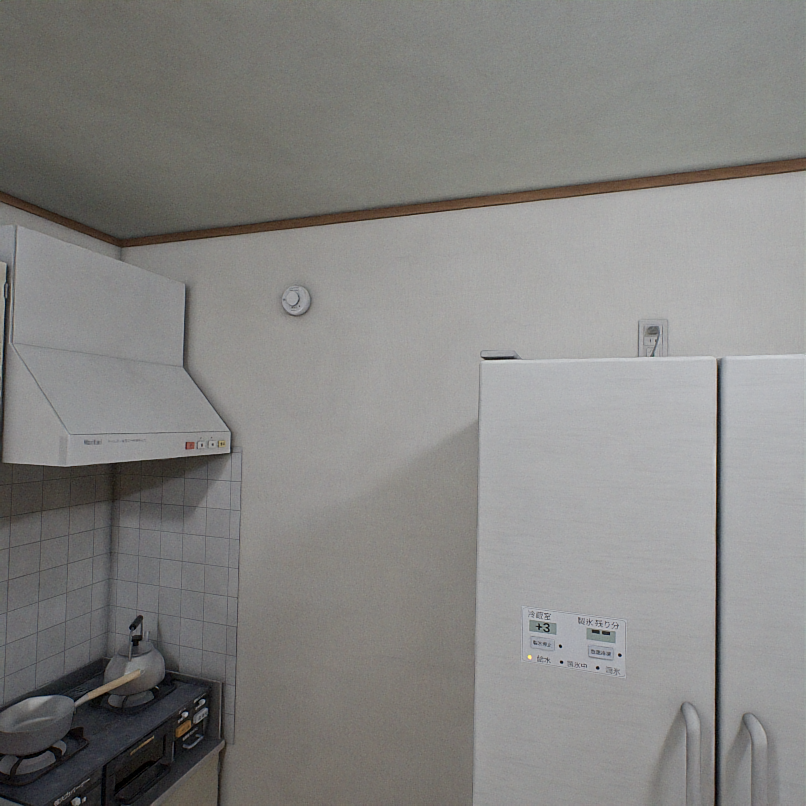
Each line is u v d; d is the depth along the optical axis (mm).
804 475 745
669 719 790
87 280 1613
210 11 931
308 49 1023
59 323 1528
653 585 803
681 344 1489
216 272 2012
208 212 1851
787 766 741
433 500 1708
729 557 771
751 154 1383
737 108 1185
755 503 763
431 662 1694
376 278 1797
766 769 706
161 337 1899
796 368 752
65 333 1546
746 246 1444
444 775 1669
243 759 1909
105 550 2110
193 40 1004
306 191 1663
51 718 1599
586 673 830
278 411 1906
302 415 1873
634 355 1527
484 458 892
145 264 2126
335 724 1796
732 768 762
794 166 1403
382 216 1783
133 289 1778
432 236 1737
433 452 1713
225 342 1989
